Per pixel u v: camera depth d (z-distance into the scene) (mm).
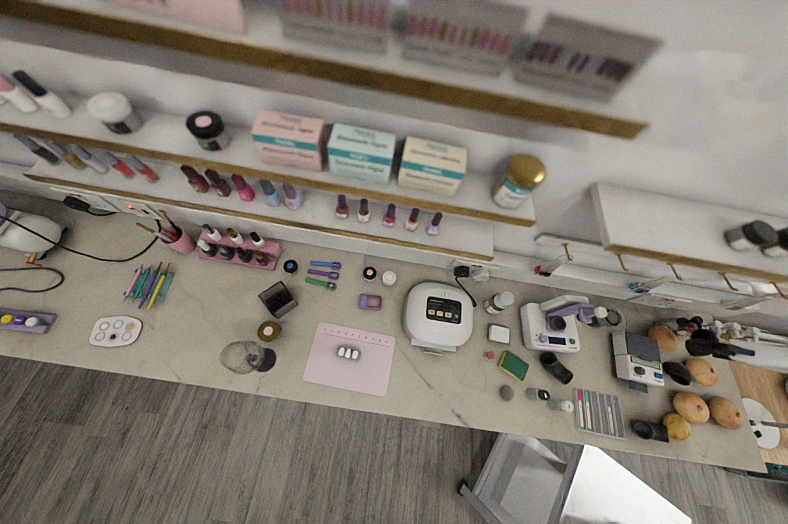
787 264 527
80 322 819
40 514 1274
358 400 812
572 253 839
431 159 487
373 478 1460
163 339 824
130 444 1412
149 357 801
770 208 563
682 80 378
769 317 1114
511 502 1221
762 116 405
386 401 819
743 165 483
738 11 309
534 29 350
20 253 882
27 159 802
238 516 1343
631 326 1003
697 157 482
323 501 1400
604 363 936
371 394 822
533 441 1418
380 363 860
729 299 878
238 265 942
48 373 1499
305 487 1415
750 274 520
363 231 708
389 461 1498
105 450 1392
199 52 331
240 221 857
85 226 941
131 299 861
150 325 836
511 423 830
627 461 1621
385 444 1528
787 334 1258
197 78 483
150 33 319
